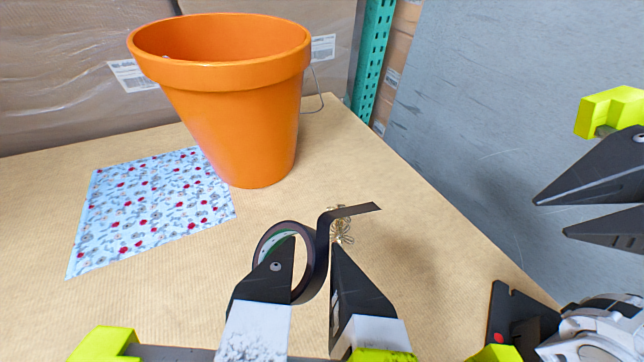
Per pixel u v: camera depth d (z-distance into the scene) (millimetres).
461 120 792
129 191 461
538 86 579
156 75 273
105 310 317
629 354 186
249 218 431
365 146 600
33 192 449
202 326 309
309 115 693
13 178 471
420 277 369
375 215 449
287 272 116
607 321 199
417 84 912
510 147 679
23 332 296
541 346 248
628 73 449
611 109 145
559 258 654
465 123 782
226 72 263
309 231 148
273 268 115
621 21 438
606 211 537
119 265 360
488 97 692
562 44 518
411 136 1030
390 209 461
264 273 111
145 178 487
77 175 485
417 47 860
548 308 337
